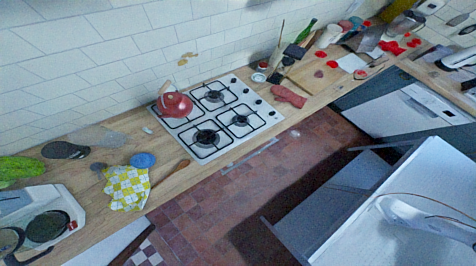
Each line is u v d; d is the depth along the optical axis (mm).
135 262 1180
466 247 816
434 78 1125
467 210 901
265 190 1513
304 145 1764
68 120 588
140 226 1157
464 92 1105
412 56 1199
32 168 527
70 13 322
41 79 408
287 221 1225
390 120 1526
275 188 1533
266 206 1457
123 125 692
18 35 311
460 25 1153
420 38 1320
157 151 666
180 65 636
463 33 1135
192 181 637
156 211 1327
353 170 1474
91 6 330
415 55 1209
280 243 1353
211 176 1499
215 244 1289
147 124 708
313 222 1247
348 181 1424
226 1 486
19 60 348
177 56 586
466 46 1197
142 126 701
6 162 485
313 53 1059
